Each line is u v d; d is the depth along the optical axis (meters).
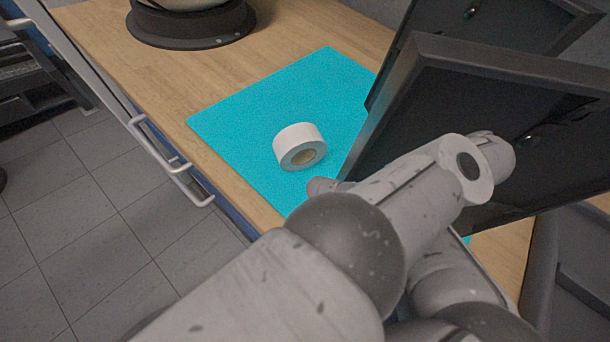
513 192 0.132
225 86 0.319
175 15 0.328
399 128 0.096
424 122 0.091
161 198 1.052
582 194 0.121
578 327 0.199
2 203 0.948
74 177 1.051
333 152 0.274
